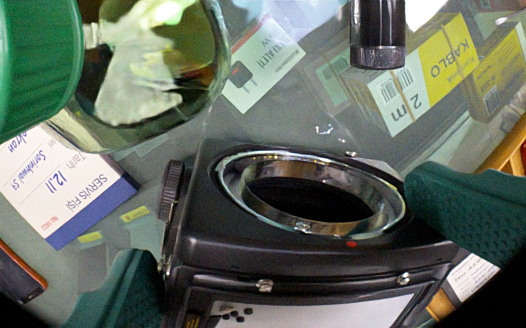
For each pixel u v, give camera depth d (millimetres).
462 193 71
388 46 163
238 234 80
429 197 89
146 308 66
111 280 67
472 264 169
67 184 173
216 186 116
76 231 170
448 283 168
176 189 149
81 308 51
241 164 146
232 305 72
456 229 71
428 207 88
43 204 171
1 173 171
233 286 72
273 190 156
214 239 76
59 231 169
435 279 72
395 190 128
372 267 75
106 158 179
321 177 155
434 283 71
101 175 174
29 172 172
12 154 173
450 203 76
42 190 172
